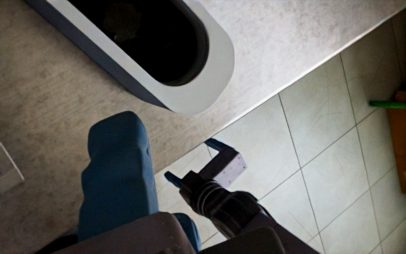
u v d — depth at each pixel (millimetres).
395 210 2280
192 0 354
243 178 1707
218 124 468
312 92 1804
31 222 387
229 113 472
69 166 395
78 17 312
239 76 469
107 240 116
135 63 341
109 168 164
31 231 388
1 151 353
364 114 1998
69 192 399
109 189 155
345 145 1972
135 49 357
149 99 381
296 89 1756
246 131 1670
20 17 349
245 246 115
